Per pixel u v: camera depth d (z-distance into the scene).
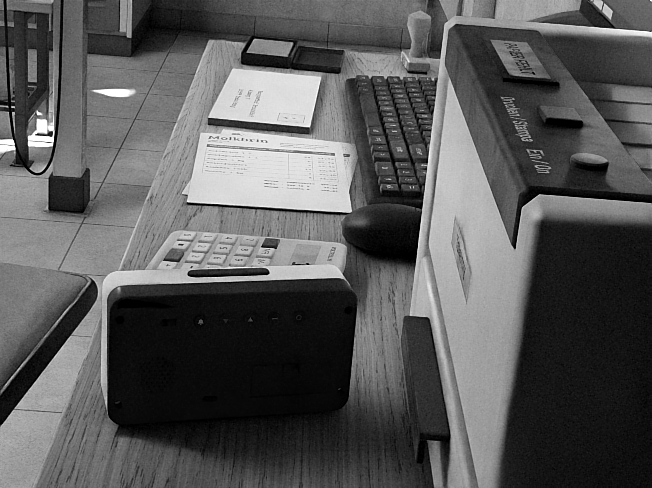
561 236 0.468
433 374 0.691
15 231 2.935
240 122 1.334
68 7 2.888
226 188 1.147
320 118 1.396
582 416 0.497
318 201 1.136
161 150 3.591
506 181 0.526
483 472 0.528
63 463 0.705
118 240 2.938
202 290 0.735
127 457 0.717
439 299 0.767
